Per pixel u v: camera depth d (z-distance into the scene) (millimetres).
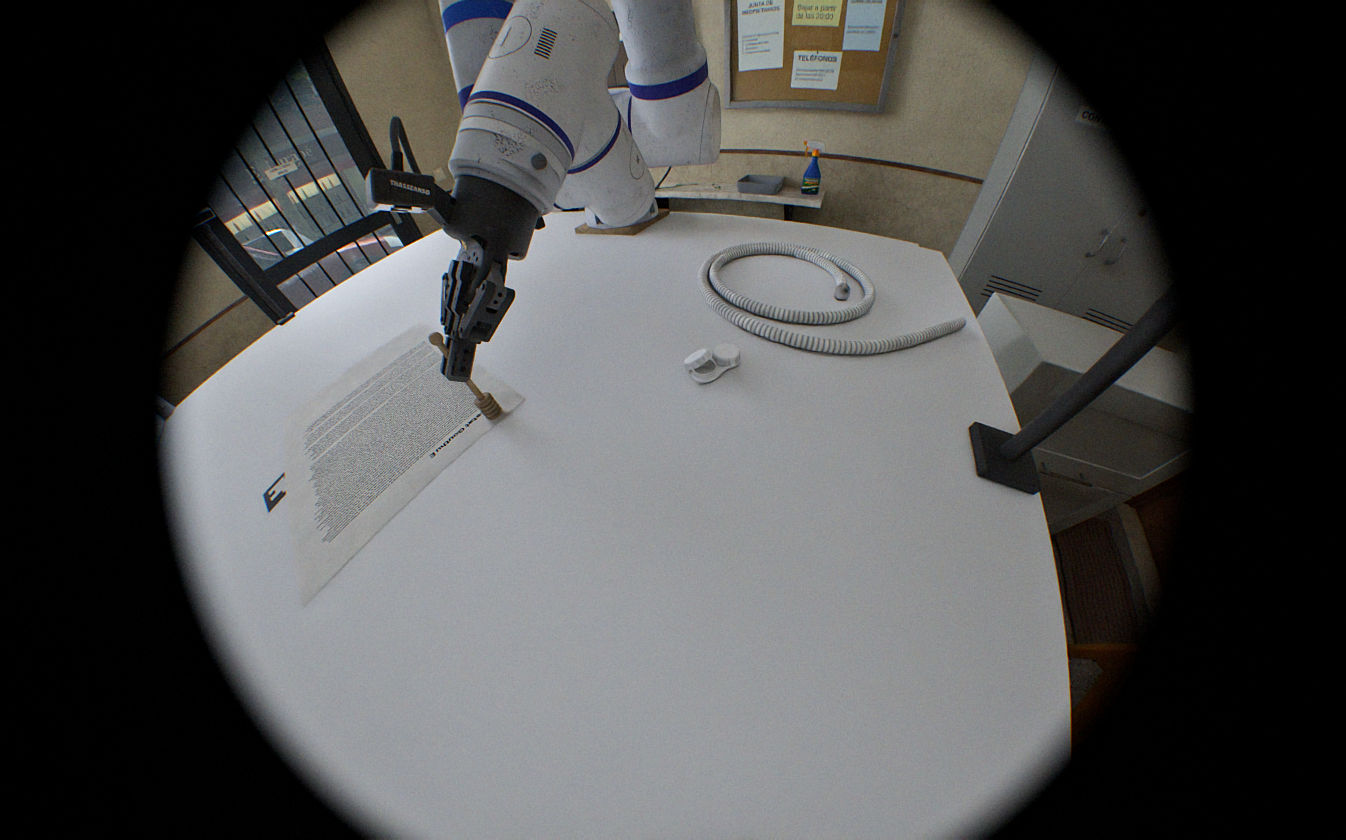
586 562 200
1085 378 137
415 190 157
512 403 311
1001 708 113
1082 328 571
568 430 280
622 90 471
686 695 145
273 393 403
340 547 209
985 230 867
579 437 274
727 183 1399
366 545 211
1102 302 754
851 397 280
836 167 1137
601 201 323
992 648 134
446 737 128
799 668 149
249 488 258
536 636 169
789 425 264
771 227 630
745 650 158
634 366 334
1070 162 567
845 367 308
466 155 170
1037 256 811
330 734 118
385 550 208
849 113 958
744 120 1148
